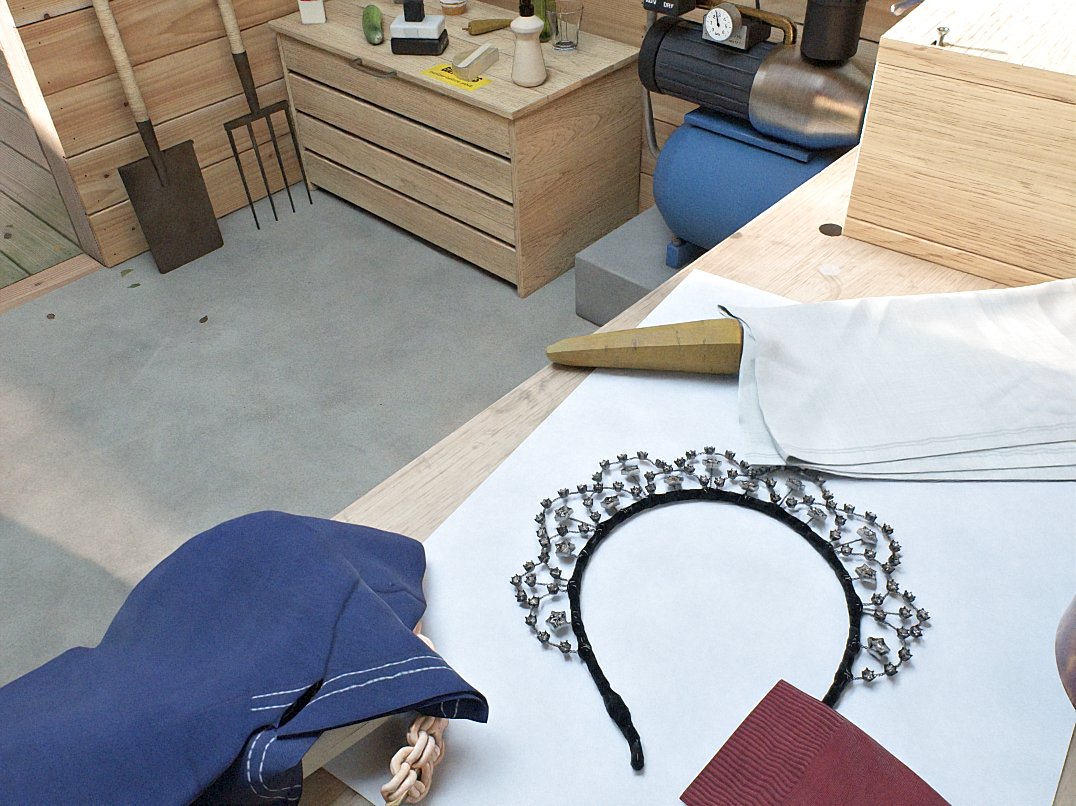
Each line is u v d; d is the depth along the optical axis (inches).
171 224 89.86
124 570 63.55
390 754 15.71
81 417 75.57
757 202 68.22
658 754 15.57
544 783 15.25
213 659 15.80
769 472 20.18
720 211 70.36
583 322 83.31
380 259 92.09
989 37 23.67
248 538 17.03
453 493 20.24
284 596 16.04
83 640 59.38
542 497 20.02
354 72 86.49
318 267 91.32
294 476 69.84
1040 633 17.12
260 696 14.85
